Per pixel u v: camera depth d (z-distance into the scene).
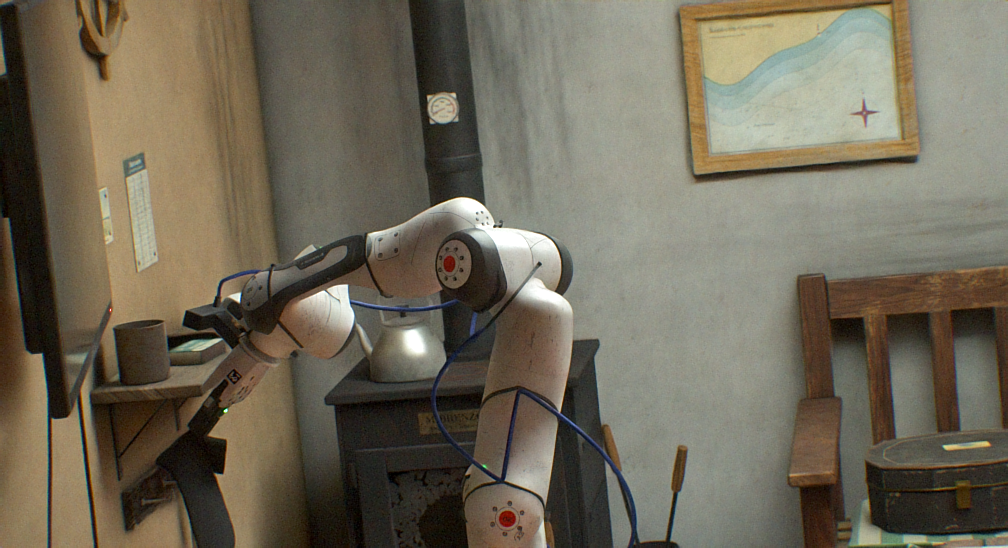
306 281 4.111
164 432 5.334
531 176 6.290
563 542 5.802
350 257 4.071
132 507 5.020
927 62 6.125
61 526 4.665
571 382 5.748
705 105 6.202
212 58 5.939
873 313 6.150
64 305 3.732
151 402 5.262
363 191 6.350
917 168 6.165
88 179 4.346
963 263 6.184
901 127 6.142
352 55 6.304
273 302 4.143
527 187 6.295
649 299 6.296
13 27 3.580
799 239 6.227
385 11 6.277
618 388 6.339
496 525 3.838
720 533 6.359
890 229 6.195
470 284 3.886
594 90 6.239
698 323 6.289
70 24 4.339
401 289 4.074
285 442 6.315
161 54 5.535
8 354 4.469
